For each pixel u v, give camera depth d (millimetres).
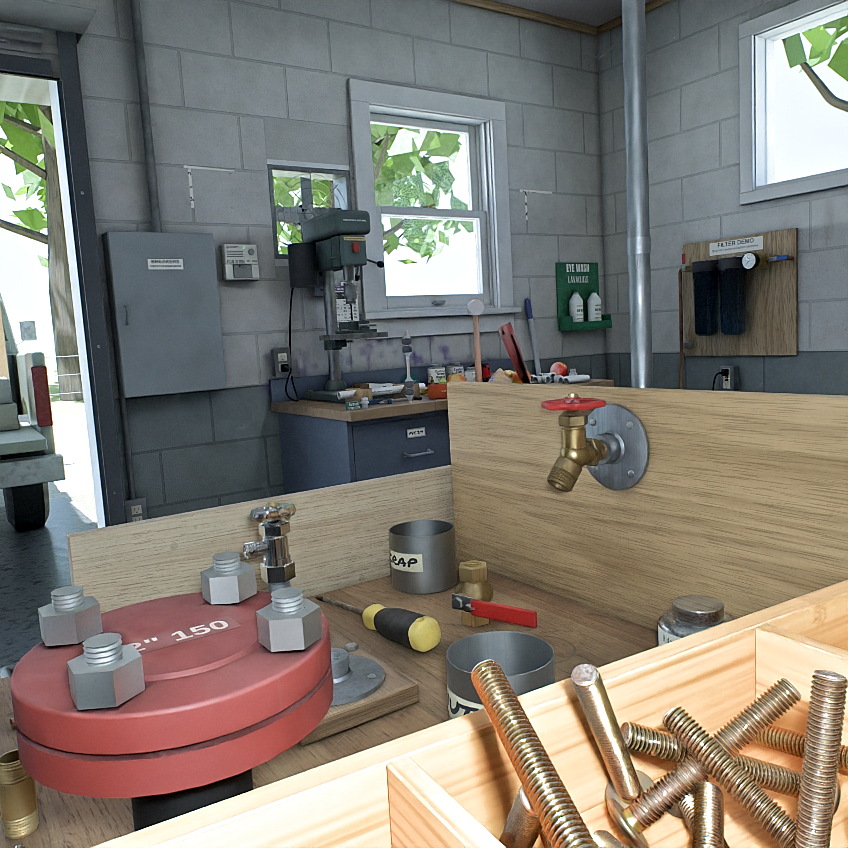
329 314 3002
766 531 651
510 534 937
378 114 3285
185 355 2708
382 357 3277
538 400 868
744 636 268
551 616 811
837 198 2984
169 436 2790
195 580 860
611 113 3846
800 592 632
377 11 3153
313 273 2903
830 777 179
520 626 789
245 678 339
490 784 216
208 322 2747
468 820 173
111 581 809
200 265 2717
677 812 229
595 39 3858
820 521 611
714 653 261
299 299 3043
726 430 672
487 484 964
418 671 698
